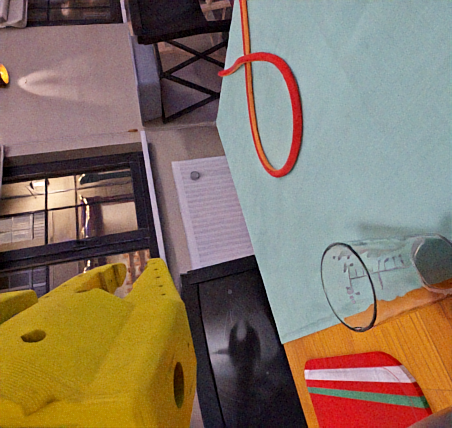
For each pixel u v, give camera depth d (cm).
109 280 14.0
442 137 13.7
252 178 39.7
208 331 75.1
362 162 19.1
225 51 260.9
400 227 16.9
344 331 24.3
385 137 16.9
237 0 34.7
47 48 237.4
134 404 5.3
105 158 203.8
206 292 76.8
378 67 16.6
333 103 21.0
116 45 248.1
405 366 18.3
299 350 33.7
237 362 72.3
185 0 132.6
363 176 19.2
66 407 5.3
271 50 28.7
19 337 5.9
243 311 76.3
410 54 14.5
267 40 29.1
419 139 14.8
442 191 14.1
